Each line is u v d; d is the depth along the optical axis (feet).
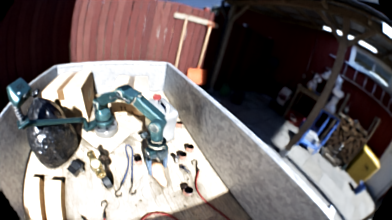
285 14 5.825
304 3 2.704
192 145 2.279
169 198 1.377
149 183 1.515
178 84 3.067
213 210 1.300
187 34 6.542
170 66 3.452
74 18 3.241
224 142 1.745
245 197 1.346
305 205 0.634
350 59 3.972
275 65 9.344
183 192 1.472
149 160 1.402
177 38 6.461
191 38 6.784
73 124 1.969
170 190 1.495
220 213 1.249
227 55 8.513
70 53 4.152
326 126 6.253
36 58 1.667
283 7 4.852
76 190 0.957
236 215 1.235
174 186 1.568
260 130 6.213
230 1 5.932
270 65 9.772
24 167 0.547
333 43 4.894
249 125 6.451
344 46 1.983
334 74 2.612
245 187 1.369
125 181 1.424
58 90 1.533
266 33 9.997
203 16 6.195
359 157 2.788
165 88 4.033
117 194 1.201
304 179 3.414
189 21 6.116
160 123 1.344
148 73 3.689
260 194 1.148
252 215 1.178
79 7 3.025
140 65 3.436
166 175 1.709
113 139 2.003
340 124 4.627
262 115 7.850
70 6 2.469
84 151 1.580
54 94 1.506
